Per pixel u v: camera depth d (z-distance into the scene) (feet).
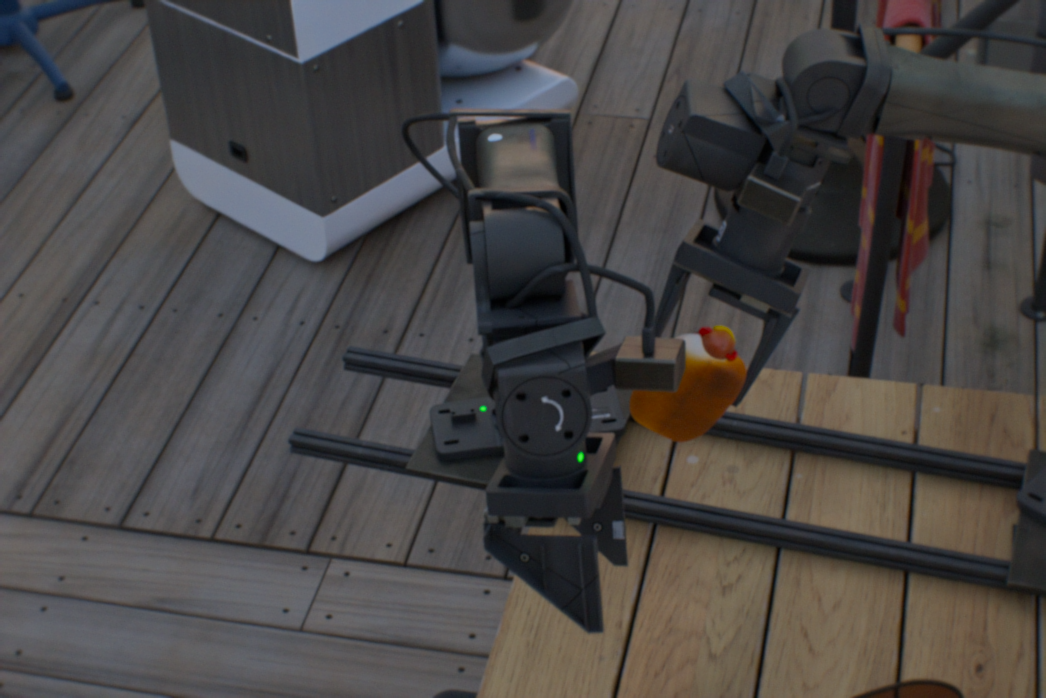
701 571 5.189
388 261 9.967
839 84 4.112
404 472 5.571
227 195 10.170
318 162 9.348
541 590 3.857
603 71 11.613
